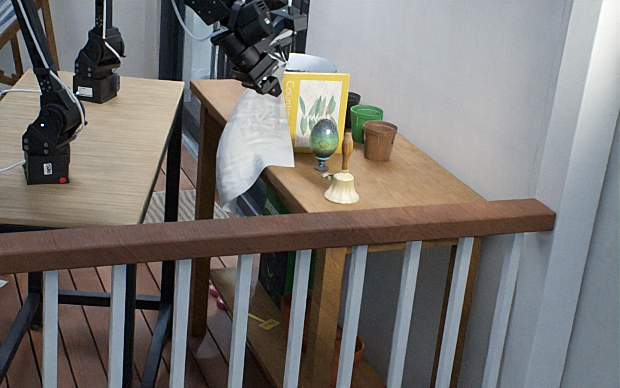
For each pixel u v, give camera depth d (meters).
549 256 2.077
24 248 1.684
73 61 5.711
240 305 1.896
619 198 2.030
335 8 3.274
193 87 3.121
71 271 3.771
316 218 1.905
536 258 2.120
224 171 2.598
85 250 1.710
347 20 3.192
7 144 2.480
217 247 1.798
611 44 1.925
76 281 3.703
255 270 3.421
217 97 3.015
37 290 3.315
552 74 2.213
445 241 2.401
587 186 2.037
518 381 2.210
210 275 3.359
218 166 2.609
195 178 4.723
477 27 2.485
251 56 2.064
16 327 3.112
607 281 2.079
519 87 2.331
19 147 2.469
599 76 1.944
